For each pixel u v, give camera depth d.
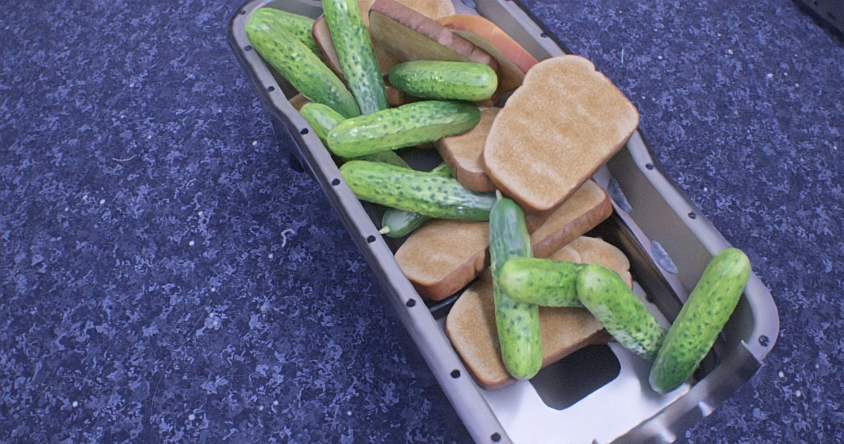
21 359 0.647
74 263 0.706
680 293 0.509
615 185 0.552
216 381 0.638
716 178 0.762
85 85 0.849
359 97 0.596
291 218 0.735
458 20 0.543
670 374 0.485
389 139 0.535
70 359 0.648
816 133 0.800
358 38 0.584
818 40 0.895
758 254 0.708
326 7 0.581
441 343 0.437
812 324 0.662
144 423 0.615
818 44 0.890
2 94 0.846
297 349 0.655
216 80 0.847
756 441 0.600
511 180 0.499
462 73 0.529
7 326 0.666
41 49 0.890
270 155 0.781
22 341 0.657
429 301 0.560
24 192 0.758
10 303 0.680
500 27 0.632
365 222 0.486
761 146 0.788
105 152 0.788
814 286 0.686
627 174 0.533
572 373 0.639
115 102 0.831
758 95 0.833
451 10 0.635
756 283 0.457
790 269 0.697
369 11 0.565
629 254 0.562
